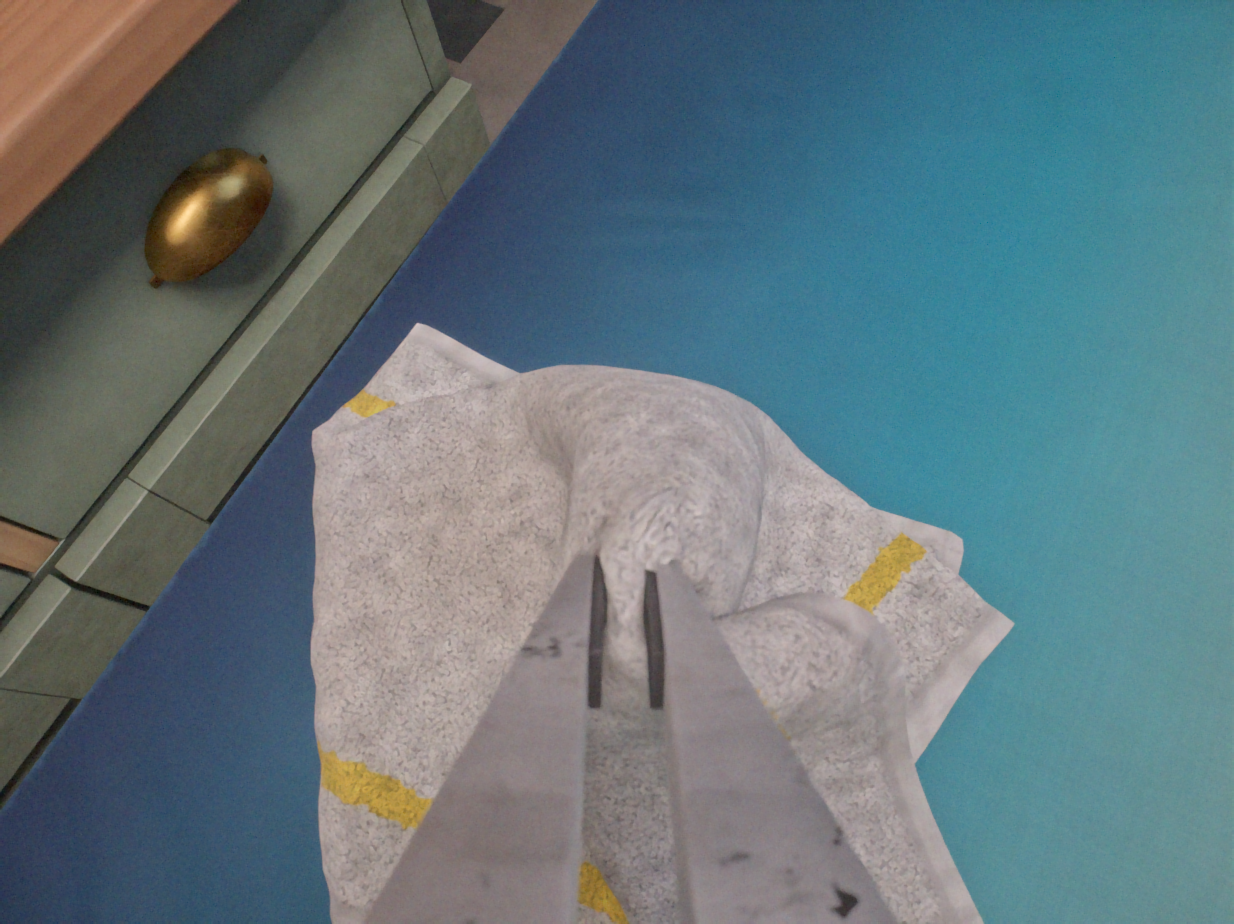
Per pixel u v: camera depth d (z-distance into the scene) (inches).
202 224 15.65
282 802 10.12
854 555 10.33
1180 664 9.93
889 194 12.98
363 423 11.09
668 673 4.28
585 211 13.32
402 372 11.83
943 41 14.16
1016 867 9.23
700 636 4.65
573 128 14.03
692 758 3.63
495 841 3.14
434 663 10.31
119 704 10.75
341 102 18.54
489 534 10.44
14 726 17.11
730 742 3.74
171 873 9.90
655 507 5.57
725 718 3.91
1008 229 12.56
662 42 14.66
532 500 10.34
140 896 9.82
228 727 10.53
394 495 10.84
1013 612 10.33
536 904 2.86
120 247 15.16
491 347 12.45
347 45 17.94
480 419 11.13
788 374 11.88
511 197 13.55
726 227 12.98
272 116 16.97
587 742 7.73
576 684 4.18
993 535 10.73
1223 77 13.38
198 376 18.48
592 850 8.39
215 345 18.39
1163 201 12.54
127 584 18.25
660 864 8.50
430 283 13.00
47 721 17.91
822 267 12.55
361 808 9.48
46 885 9.95
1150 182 12.69
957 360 11.76
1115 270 12.13
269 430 20.34
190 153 15.61
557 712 3.95
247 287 18.48
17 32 11.97
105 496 17.60
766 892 2.92
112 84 12.17
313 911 9.62
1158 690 9.84
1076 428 11.22
